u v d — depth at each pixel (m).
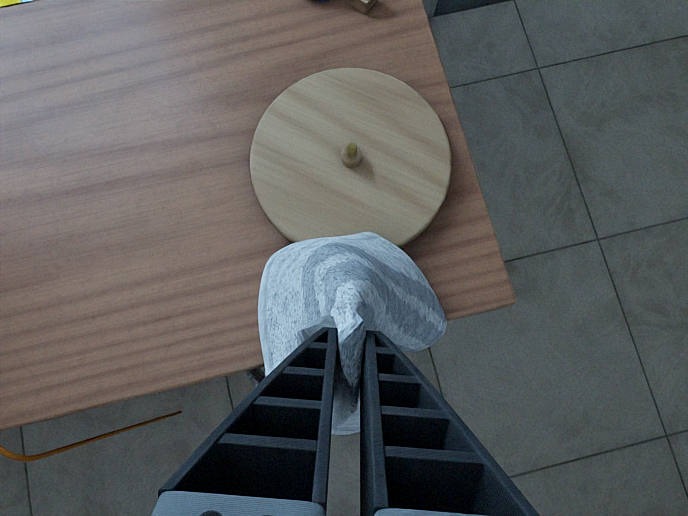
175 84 0.433
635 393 1.129
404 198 0.399
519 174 1.225
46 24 0.443
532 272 1.180
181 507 0.088
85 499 1.078
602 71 1.279
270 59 0.438
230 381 1.127
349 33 0.444
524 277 1.177
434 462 0.104
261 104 0.430
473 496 0.108
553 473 1.096
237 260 0.405
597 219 1.205
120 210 0.412
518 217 1.205
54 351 0.390
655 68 1.282
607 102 1.263
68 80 0.433
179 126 0.426
